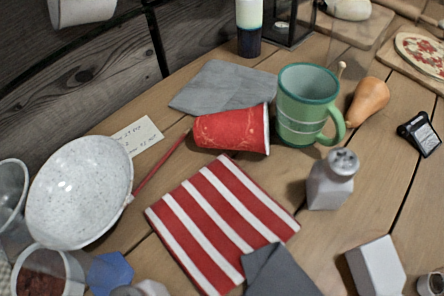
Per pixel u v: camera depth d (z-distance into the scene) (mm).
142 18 407
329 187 266
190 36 520
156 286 233
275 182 349
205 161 378
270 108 440
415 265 252
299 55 546
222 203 326
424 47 548
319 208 310
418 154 358
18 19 248
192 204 326
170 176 365
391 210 305
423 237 273
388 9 709
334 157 255
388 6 730
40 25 278
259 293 253
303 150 380
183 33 501
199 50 567
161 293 232
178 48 516
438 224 280
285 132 364
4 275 256
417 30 628
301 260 279
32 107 334
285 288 251
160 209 320
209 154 386
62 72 347
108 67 413
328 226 302
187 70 529
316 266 272
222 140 349
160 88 496
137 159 388
